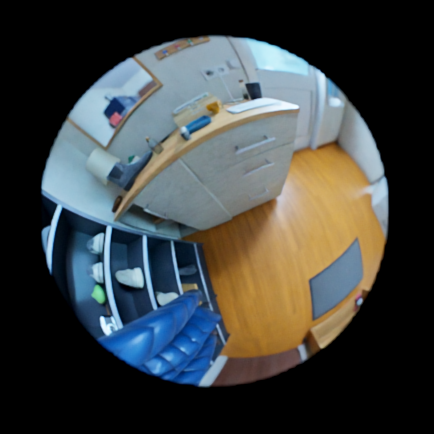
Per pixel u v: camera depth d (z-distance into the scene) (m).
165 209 0.500
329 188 0.579
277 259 0.672
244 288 0.690
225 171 0.410
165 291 0.486
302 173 0.784
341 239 0.388
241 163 0.387
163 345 0.067
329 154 0.614
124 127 0.307
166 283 0.505
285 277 0.579
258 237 0.813
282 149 0.338
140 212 0.689
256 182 0.531
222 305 0.688
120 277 0.282
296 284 0.503
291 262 0.605
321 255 0.477
